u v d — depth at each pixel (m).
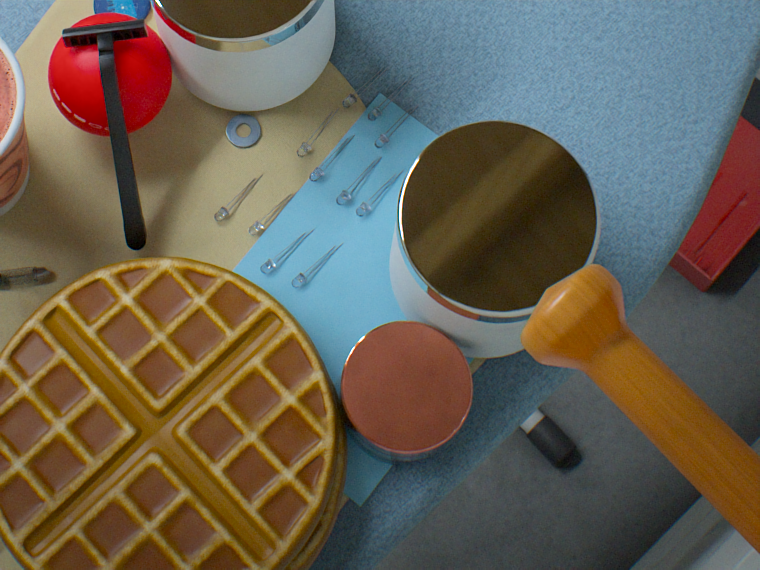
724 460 0.336
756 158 1.909
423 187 0.888
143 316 0.932
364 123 1.009
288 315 0.932
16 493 0.902
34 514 0.897
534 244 0.878
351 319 0.969
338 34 1.030
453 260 0.875
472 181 0.890
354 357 0.916
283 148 1.005
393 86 1.018
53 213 0.994
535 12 1.033
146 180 1.000
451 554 1.772
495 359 0.961
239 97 0.989
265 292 0.937
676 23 1.029
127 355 0.925
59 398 0.919
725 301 1.858
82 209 0.995
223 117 1.013
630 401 0.343
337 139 1.006
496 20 1.032
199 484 0.905
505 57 1.023
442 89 1.017
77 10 1.038
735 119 1.014
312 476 0.903
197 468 0.908
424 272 0.873
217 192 0.997
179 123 1.012
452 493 1.793
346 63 1.024
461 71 1.021
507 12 1.033
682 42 1.025
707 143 1.003
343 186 0.996
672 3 1.034
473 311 0.867
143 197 0.997
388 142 1.005
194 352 0.926
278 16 0.921
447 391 0.910
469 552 1.772
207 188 0.998
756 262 1.873
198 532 0.894
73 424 0.913
